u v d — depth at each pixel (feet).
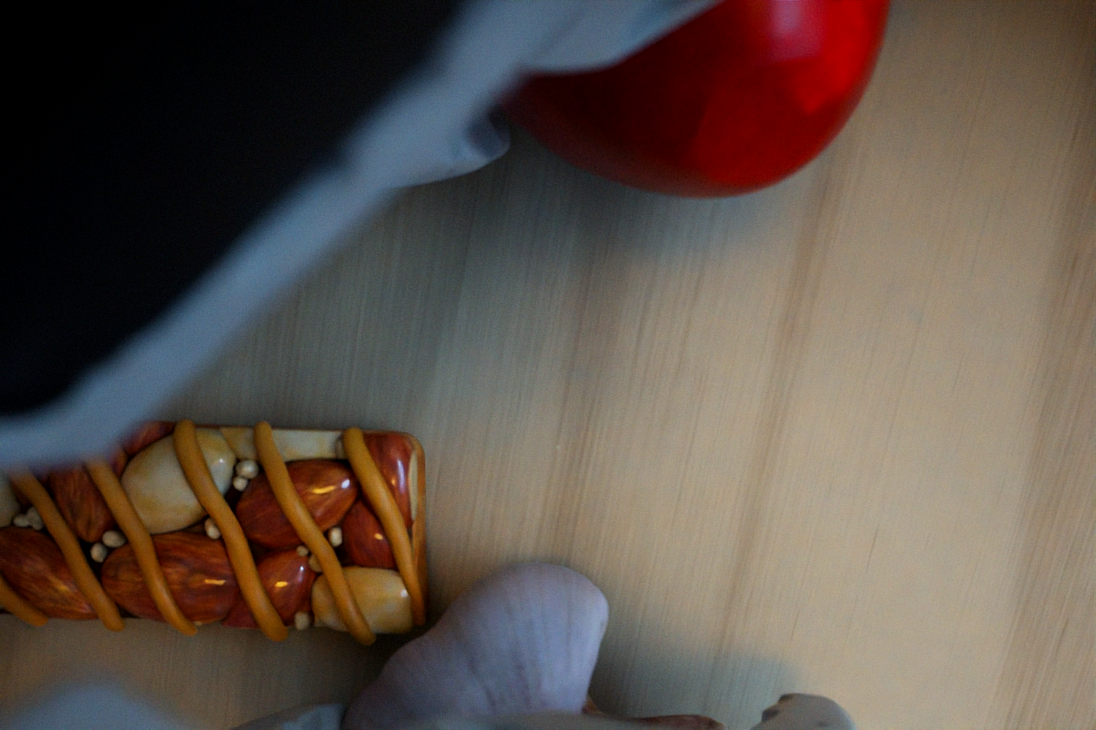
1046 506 0.464
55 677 0.494
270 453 0.420
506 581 0.389
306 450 0.426
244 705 0.495
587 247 0.443
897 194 0.435
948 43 0.421
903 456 0.460
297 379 0.459
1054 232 0.437
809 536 0.470
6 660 0.493
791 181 0.435
